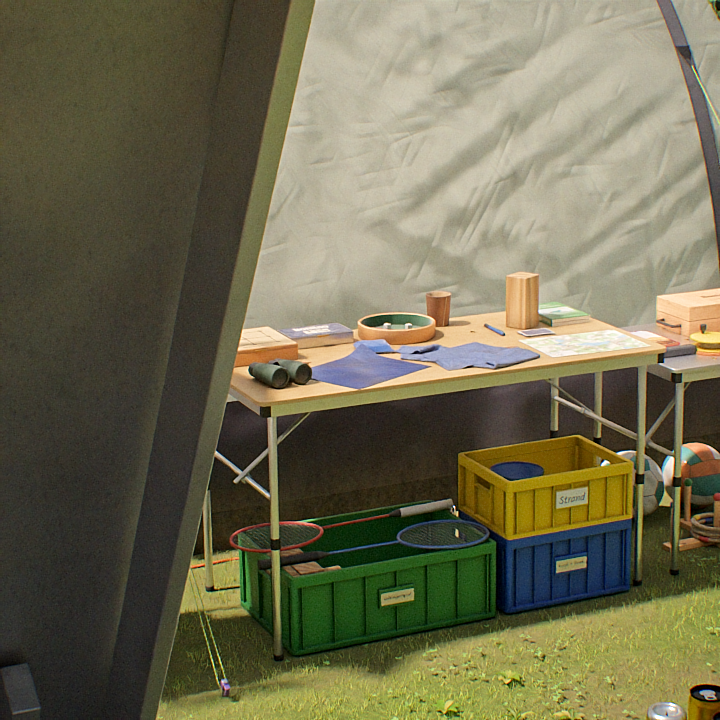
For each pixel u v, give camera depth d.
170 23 1.204
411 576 4.679
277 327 5.351
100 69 1.212
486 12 5.881
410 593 4.677
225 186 1.259
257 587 4.799
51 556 1.584
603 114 5.874
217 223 1.284
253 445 5.343
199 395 1.368
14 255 1.312
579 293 5.774
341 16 5.685
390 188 5.541
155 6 1.189
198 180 1.325
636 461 4.946
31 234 1.303
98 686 1.751
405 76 5.668
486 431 5.677
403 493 5.584
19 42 1.171
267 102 1.166
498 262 5.659
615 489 4.892
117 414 1.481
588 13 6.011
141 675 1.618
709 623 4.759
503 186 5.690
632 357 4.794
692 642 4.639
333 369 4.653
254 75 1.182
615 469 4.865
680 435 5.000
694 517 5.370
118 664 1.690
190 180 1.322
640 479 4.947
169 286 1.395
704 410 5.999
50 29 1.172
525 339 4.946
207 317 1.329
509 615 4.834
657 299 5.405
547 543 4.837
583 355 4.762
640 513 4.974
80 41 1.188
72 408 1.455
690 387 5.961
